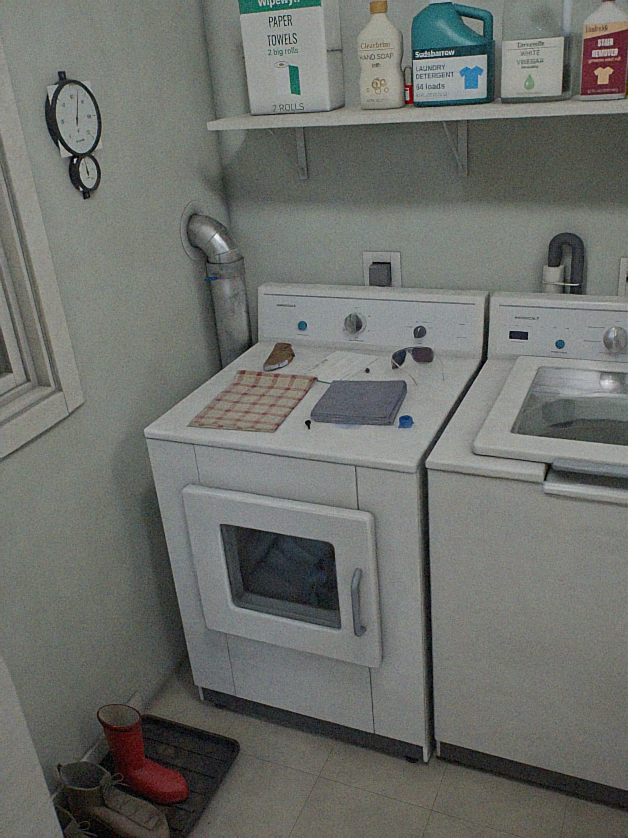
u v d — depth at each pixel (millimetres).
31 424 1789
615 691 1759
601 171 2032
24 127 1698
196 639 2200
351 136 2245
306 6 1926
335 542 1809
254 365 2253
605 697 1776
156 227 2164
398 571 1815
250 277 2573
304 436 1827
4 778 1373
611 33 1657
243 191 2451
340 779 2080
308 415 1927
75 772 1992
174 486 1979
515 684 1862
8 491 1765
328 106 2013
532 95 1785
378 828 1943
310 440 1806
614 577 1637
